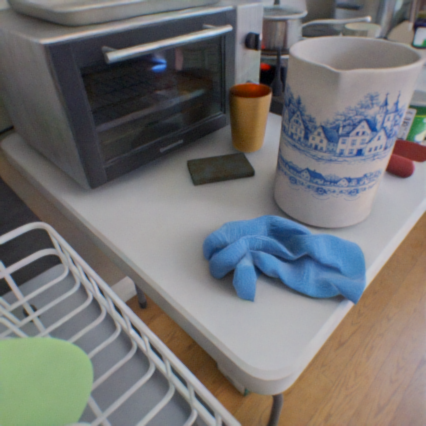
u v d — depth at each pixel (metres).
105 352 0.366
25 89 0.513
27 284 0.420
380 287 1.295
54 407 0.207
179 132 0.608
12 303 0.413
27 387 0.181
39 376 0.187
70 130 0.469
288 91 0.408
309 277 0.388
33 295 0.396
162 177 0.587
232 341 0.345
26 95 0.524
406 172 0.557
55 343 0.191
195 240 0.462
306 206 0.456
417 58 0.377
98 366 0.354
